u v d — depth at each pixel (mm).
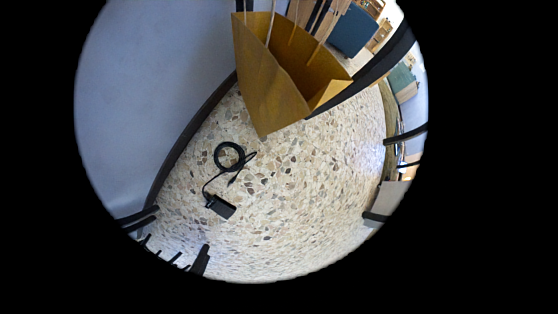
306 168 333
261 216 243
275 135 392
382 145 327
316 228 169
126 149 96
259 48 109
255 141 380
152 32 80
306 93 206
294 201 270
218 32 215
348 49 584
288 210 251
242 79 290
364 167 290
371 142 355
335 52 728
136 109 115
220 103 438
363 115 444
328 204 236
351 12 289
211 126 395
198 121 361
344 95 186
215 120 407
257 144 375
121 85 69
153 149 191
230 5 173
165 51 127
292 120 98
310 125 412
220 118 411
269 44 274
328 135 391
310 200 264
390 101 564
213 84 347
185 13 108
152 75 127
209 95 362
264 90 146
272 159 352
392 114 459
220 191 288
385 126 402
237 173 320
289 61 223
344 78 102
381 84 678
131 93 95
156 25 79
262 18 183
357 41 448
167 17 85
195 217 211
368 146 346
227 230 197
